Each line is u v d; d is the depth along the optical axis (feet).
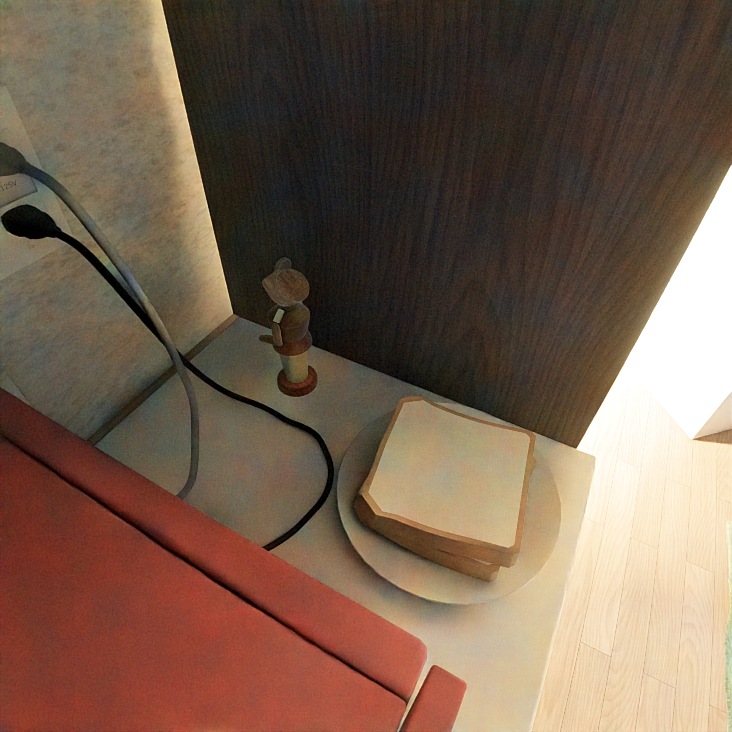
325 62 1.098
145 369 1.672
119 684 0.439
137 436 1.508
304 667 0.453
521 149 1.010
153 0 1.215
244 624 0.481
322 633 0.476
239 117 1.318
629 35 0.797
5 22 0.945
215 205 1.597
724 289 4.405
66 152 1.163
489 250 1.203
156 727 0.415
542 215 1.079
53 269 1.242
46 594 0.497
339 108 1.156
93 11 1.093
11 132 1.016
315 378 1.657
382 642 0.470
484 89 0.970
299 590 0.506
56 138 1.128
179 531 0.552
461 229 1.204
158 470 1.419
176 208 1.545
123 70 1.216
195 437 1.340
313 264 1.547
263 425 1.544
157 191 1.454
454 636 1.098
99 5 1.100
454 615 1.132
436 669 0.463
